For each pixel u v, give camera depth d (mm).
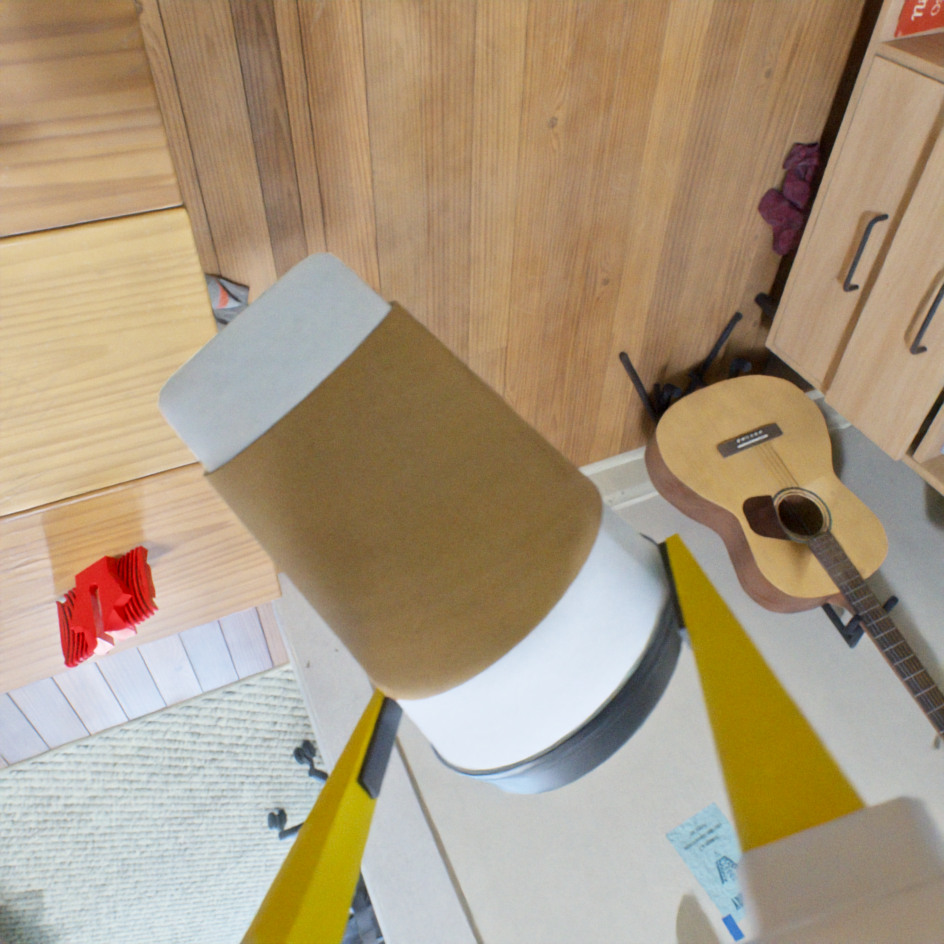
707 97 1359
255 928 127
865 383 1462
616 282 1554
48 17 291
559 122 1266
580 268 1489
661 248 1546
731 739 102
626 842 1326
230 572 525
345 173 1168
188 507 473
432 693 146
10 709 1603
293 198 1158
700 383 1822
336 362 133
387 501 134
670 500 1646
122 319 379
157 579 501
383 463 133
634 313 1634
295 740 2173
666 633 153
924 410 1365
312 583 144
